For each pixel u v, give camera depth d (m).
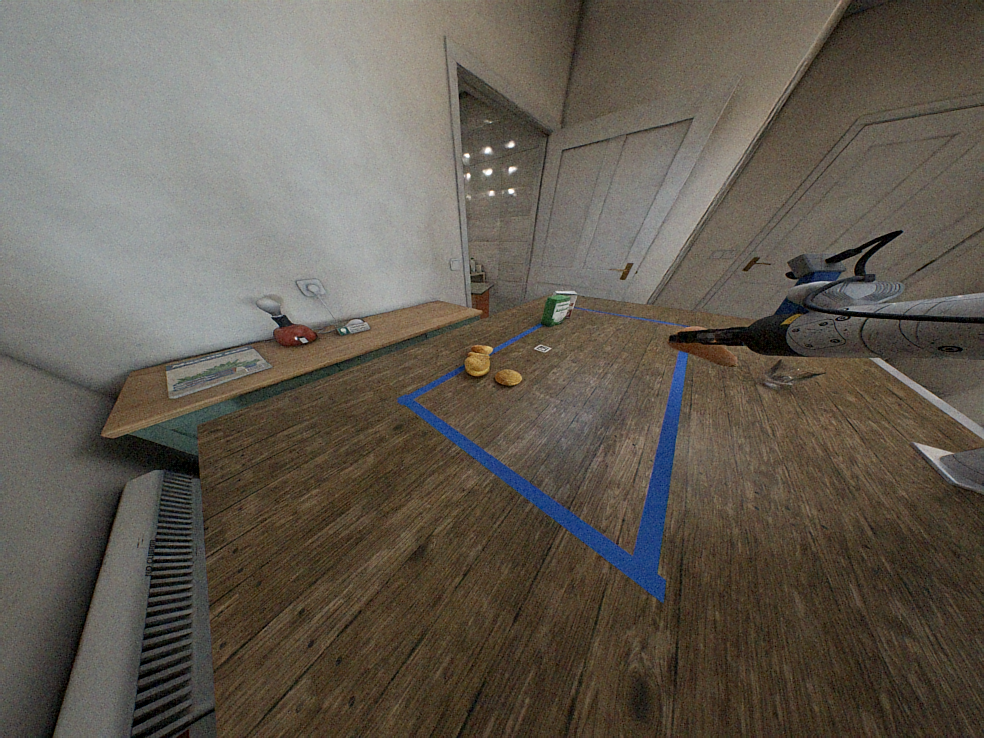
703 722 0.169
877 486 0.329
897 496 0.316
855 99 1.293
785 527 0.283
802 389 0.539
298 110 0.632
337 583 0.240
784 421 0.446
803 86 1.360
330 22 0.596
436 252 1.210
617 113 1.154
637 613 0.219
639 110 1.104
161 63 0.471
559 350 0.737
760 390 0.537
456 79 0.860
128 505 0.435
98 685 0.258
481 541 0.272
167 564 0.383
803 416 0.458
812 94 1.358
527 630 0.210
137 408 0.502
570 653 0.198
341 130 0.713
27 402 0.471
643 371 0.617
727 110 1.013
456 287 1.461
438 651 0.200
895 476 0.342
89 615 0.307
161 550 0.391
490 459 0.373
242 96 0.558
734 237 1.893
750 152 1.560
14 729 0.233
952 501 0.309
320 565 0.253
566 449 0.390
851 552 0.260
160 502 0.454
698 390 0.539
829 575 0.243
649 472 0.351
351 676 0.188
